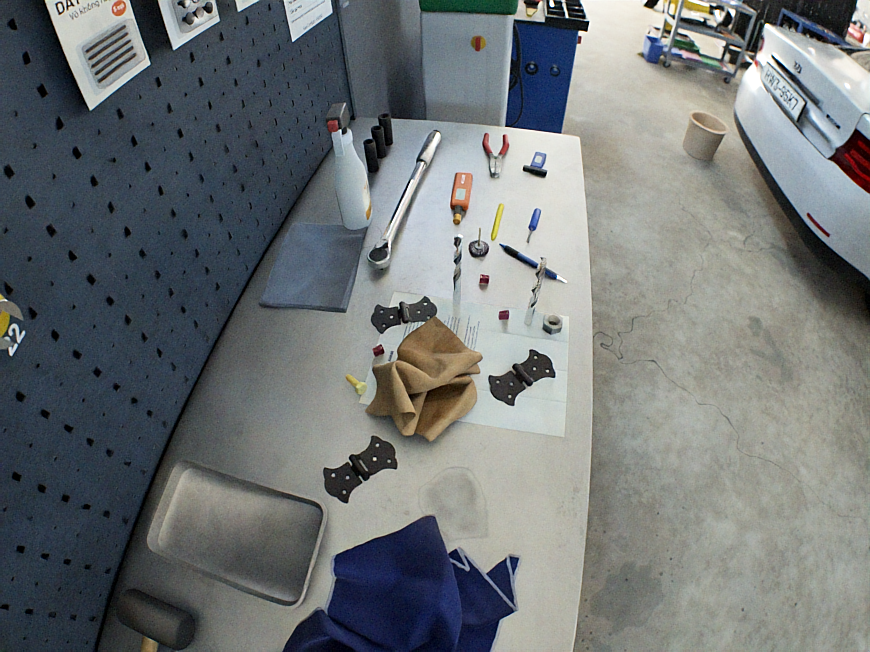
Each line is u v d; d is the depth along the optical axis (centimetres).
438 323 60.7
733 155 255.0
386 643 40.2
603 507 131.1
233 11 51.0
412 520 50.7
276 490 50.5
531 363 62.9
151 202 46.5
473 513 51.0
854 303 175.0
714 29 324.6
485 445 56.2
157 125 44.2
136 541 48.0
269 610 44.0
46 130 29.0
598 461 140.7
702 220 212.3
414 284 72.9
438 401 59.0
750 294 180.9
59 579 33.5
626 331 171.6
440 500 52.1
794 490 124.9
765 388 151.4
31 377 32.1
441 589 43.0
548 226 80.4
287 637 42.1
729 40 299.4
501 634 42.1
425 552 46.9
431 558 46.4
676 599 110.1
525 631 42.1
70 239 35.3
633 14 472.8
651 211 216.3
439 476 54.0
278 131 73.1
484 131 101.7
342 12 97.8
